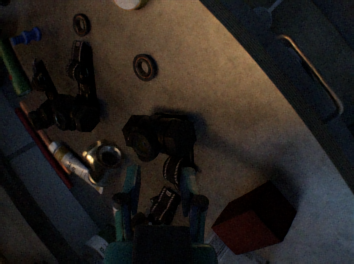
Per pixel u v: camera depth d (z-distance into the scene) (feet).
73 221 2.236
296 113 0.799
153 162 1.356
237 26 0.861
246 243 0.958
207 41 0.871
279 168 0.928
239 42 0.815
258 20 1.213
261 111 0.872
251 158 0.984
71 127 1.328
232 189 1.115
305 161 0.852
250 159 0.989
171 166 1.149
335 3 2.784
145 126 1.015
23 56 1.738
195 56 0.927
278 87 0.810
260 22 1.214
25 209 2.065
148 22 0.975
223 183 1.131
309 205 0.915
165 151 0.970
